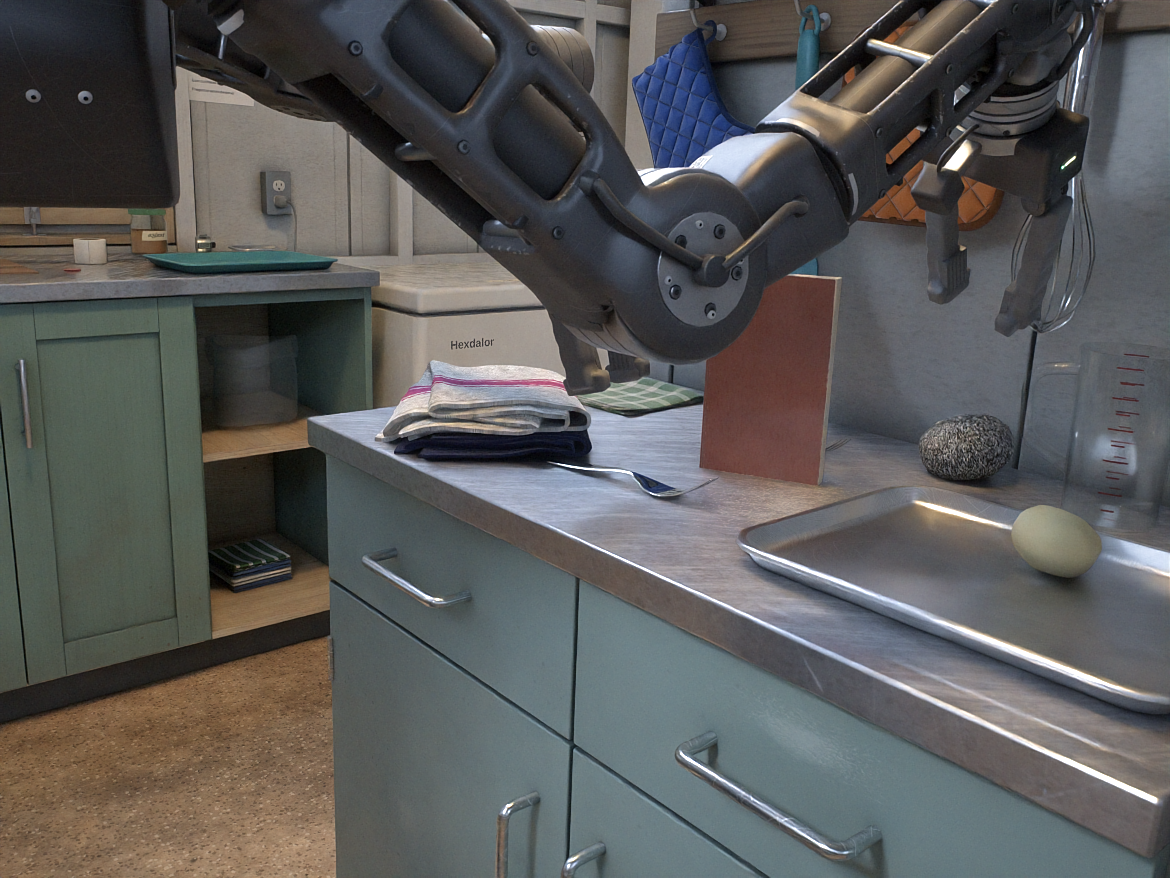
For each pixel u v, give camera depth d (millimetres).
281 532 2955
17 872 1696
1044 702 537
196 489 2225
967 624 622
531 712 858
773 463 914
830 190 543
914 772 573
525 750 872
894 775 584
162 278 2077
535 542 791
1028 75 647
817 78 583
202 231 2754
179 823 1835
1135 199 887
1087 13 613
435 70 431
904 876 587
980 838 546
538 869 880
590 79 846
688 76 1186
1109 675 563
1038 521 698
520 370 1083
